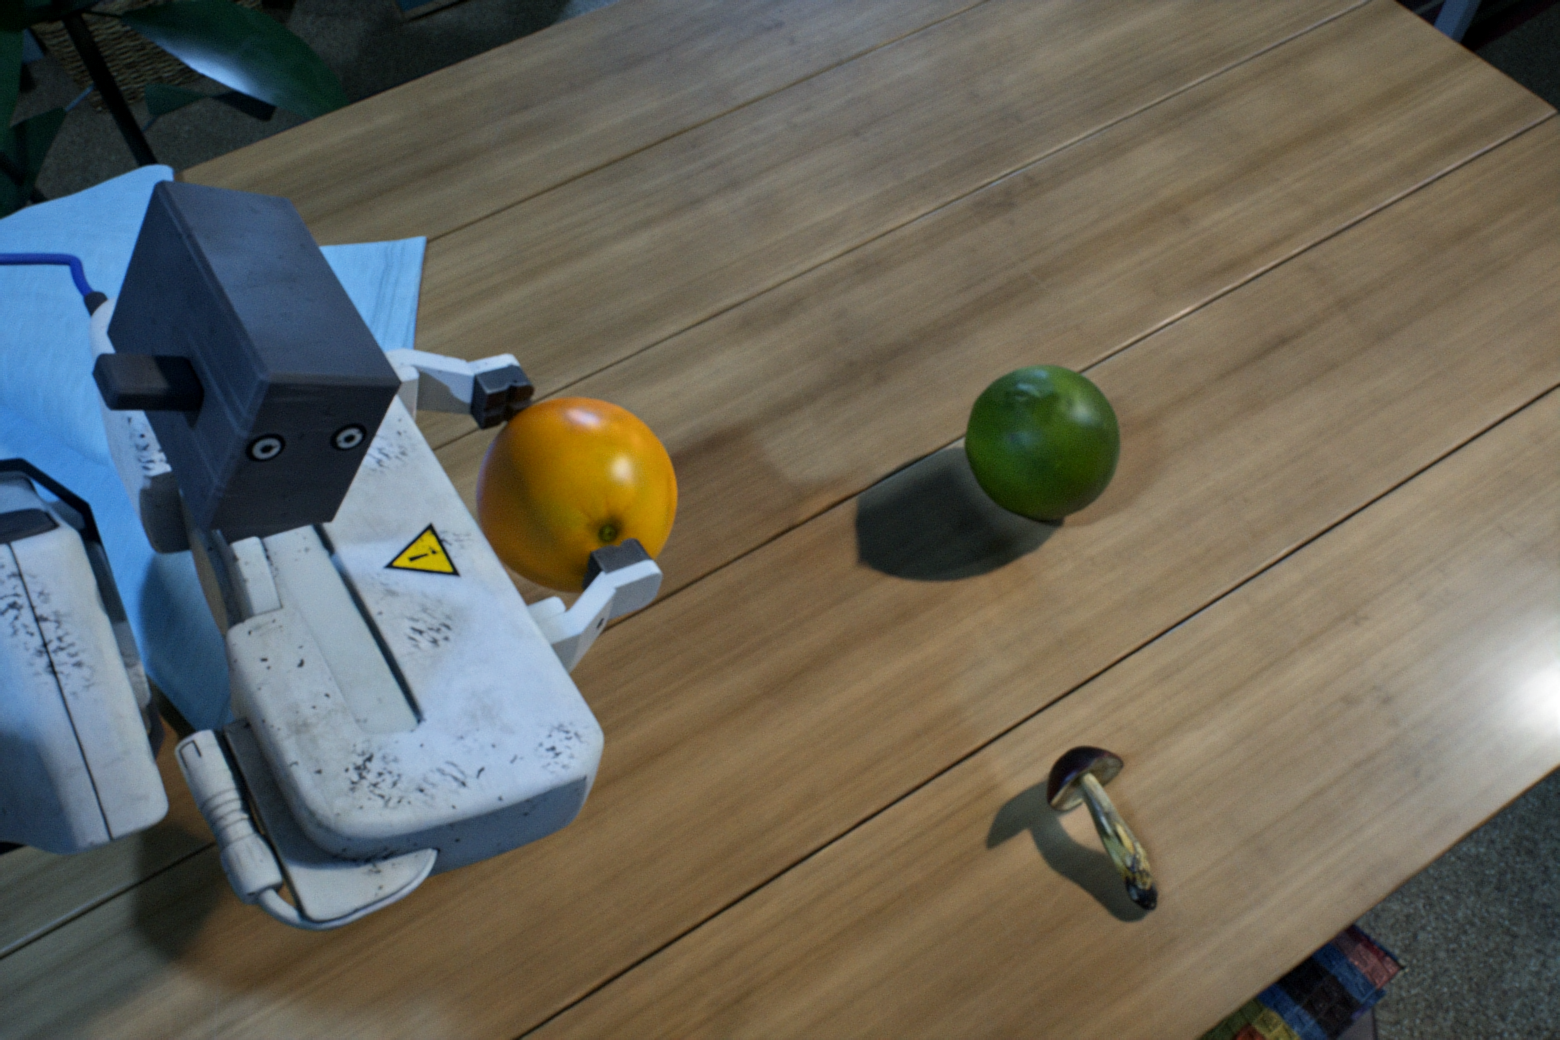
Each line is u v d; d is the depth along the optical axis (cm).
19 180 98.9
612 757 53.7
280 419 25.3
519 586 58.4
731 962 48.9
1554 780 128.8
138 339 28.0
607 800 52.6
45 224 69.8
